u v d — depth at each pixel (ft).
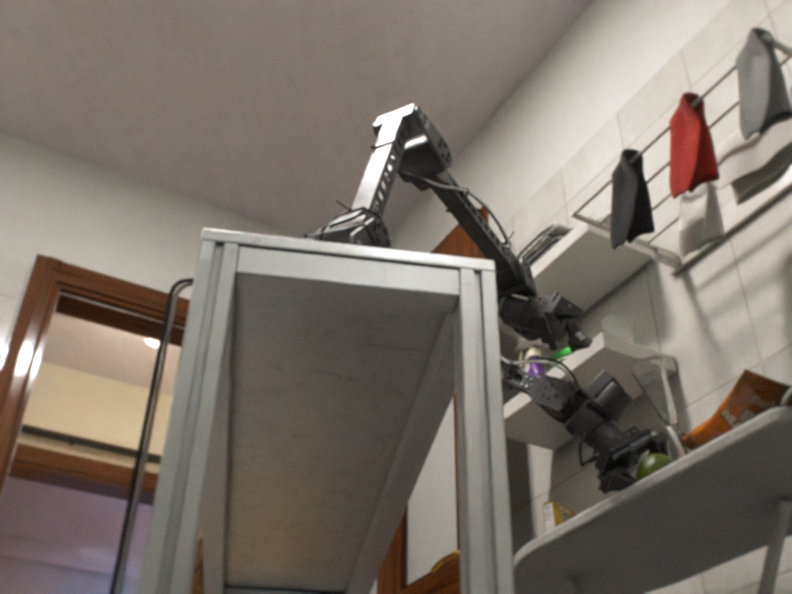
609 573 5.613
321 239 4.146
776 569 4.633
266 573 6.008
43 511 19.849
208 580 5.755
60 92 10.382
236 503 5.112
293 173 11.420
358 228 3.949
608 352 6.401
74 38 9.780
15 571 21.369
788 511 4.673
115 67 10.092
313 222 12.164
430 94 10.384
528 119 9.846
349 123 10.743
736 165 5.767
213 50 9.900
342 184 11.575
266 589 6.238
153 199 11.482
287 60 10.005
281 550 5.679
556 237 7.463
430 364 3.846
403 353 3.867
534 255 7.656
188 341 3.016
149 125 10.782
